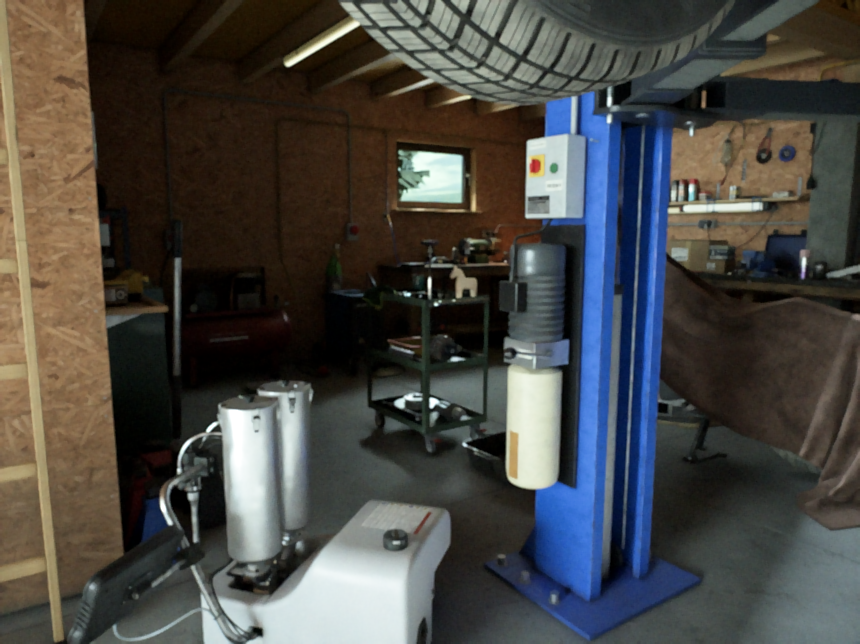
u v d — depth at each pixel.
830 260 4.554
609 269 1.861
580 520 2.003
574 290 1.926
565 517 2.059
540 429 1.903
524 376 1.891
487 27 0.568
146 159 4.841
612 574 2.166
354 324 5.140
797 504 2.759
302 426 1.904
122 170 4.757
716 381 3.054
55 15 1.819
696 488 2.936
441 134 6.328
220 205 5.196
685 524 2.572
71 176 1.891
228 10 3.478
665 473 3.119
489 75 0.652
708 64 1.301
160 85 4.832
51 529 1.723
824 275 4.270
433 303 3.187
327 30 3.768
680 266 3.556
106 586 1.339
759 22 1.086
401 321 6.065
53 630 1.816
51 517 1.720
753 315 3.004
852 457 2.783
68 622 1.915
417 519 1.822
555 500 2.092
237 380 5.068
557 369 1.919
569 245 1.928
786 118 1.908
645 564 2.148
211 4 3.565
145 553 1.447
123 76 4.683
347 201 5.836
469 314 6.809
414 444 3.545
